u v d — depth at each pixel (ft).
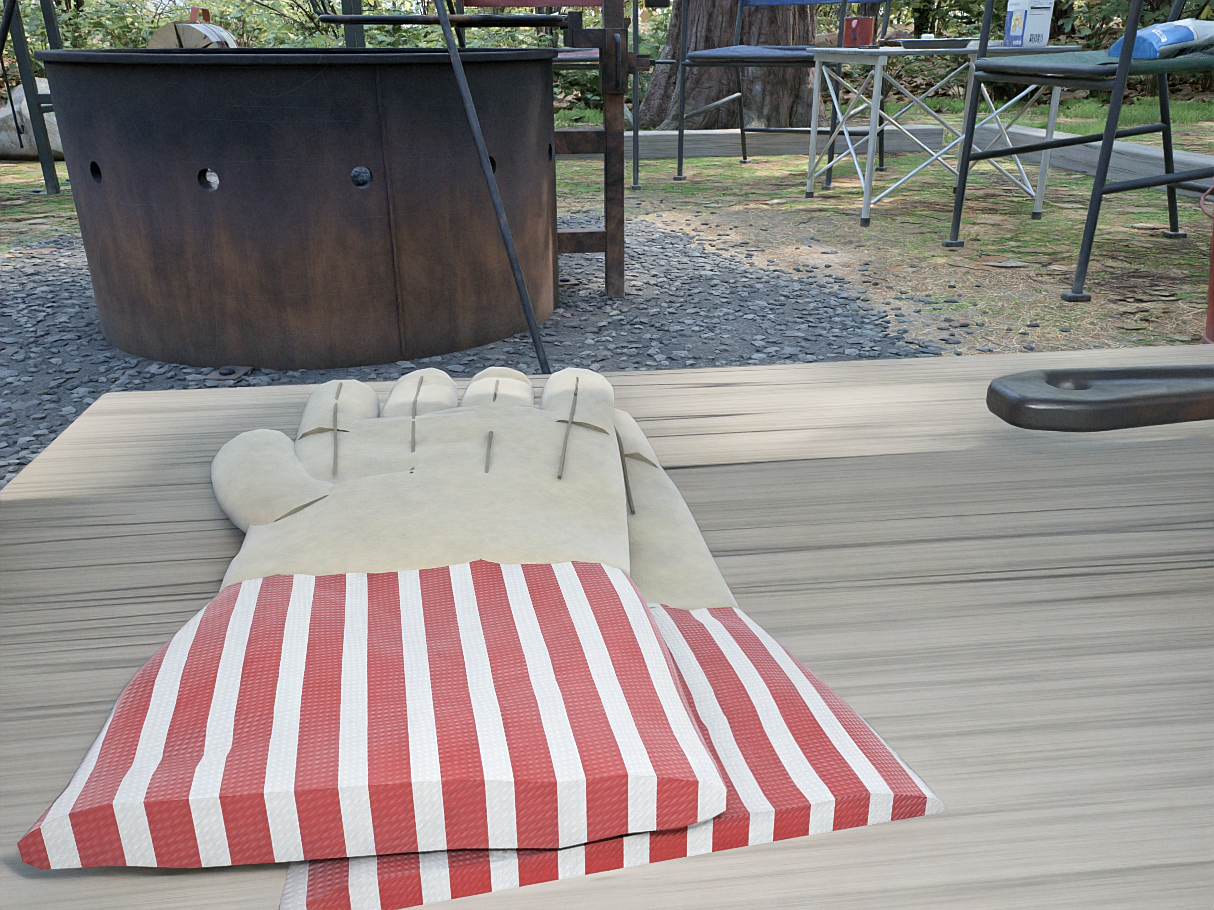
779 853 0.623
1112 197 10.015
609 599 0.745
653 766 0.582
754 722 0.703
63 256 7.750
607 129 6.080
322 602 0.756
